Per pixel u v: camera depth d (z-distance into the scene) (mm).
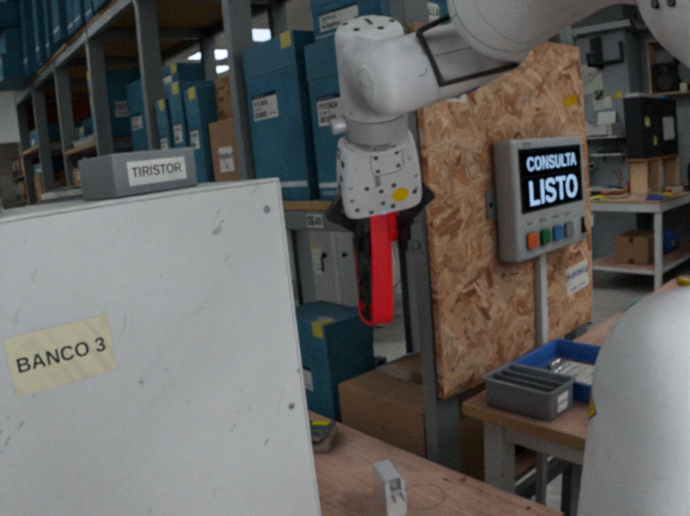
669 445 220
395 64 529
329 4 1042
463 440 1122
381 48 539
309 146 1158
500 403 925
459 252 976
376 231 787
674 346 222
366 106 633
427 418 1016
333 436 1086
